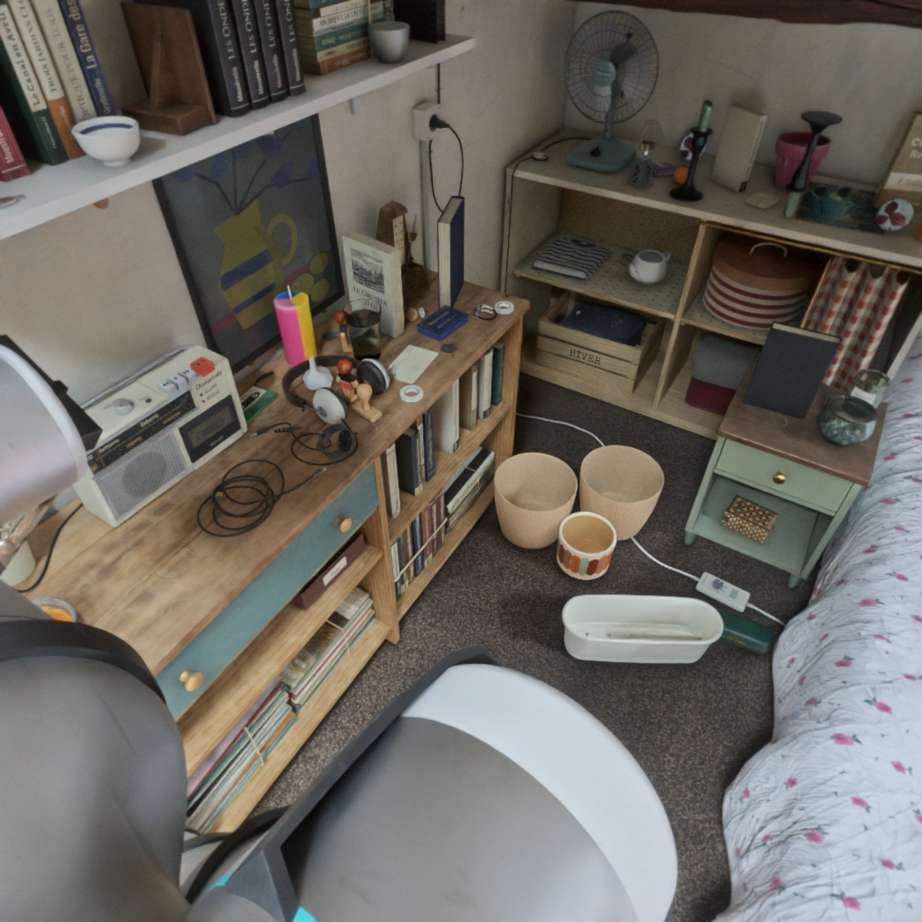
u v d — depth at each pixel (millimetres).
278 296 1378
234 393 1220
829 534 1710
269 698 1384
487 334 1548
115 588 1031
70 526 1122
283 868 143
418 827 155
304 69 1133
